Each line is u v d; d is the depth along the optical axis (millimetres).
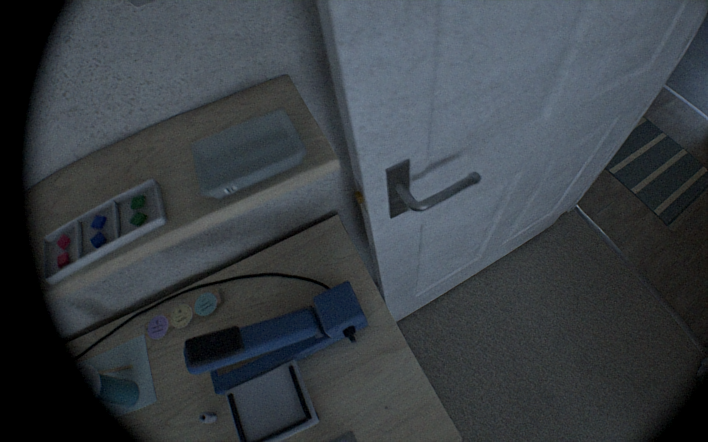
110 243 289
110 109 358
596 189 1689
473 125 524
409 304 1205
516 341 1268
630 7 518
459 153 575
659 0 545
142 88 364
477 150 602
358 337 594
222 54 390
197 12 340
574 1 425
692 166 1758
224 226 615
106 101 349
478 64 421
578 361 1207
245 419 474
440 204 682
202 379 547
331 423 509
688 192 1652
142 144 383
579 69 571
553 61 508
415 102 410
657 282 1374
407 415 515
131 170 358
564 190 1185
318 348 557
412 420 510
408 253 797
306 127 390
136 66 343
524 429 1079
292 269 675
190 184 344
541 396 1142
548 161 864
